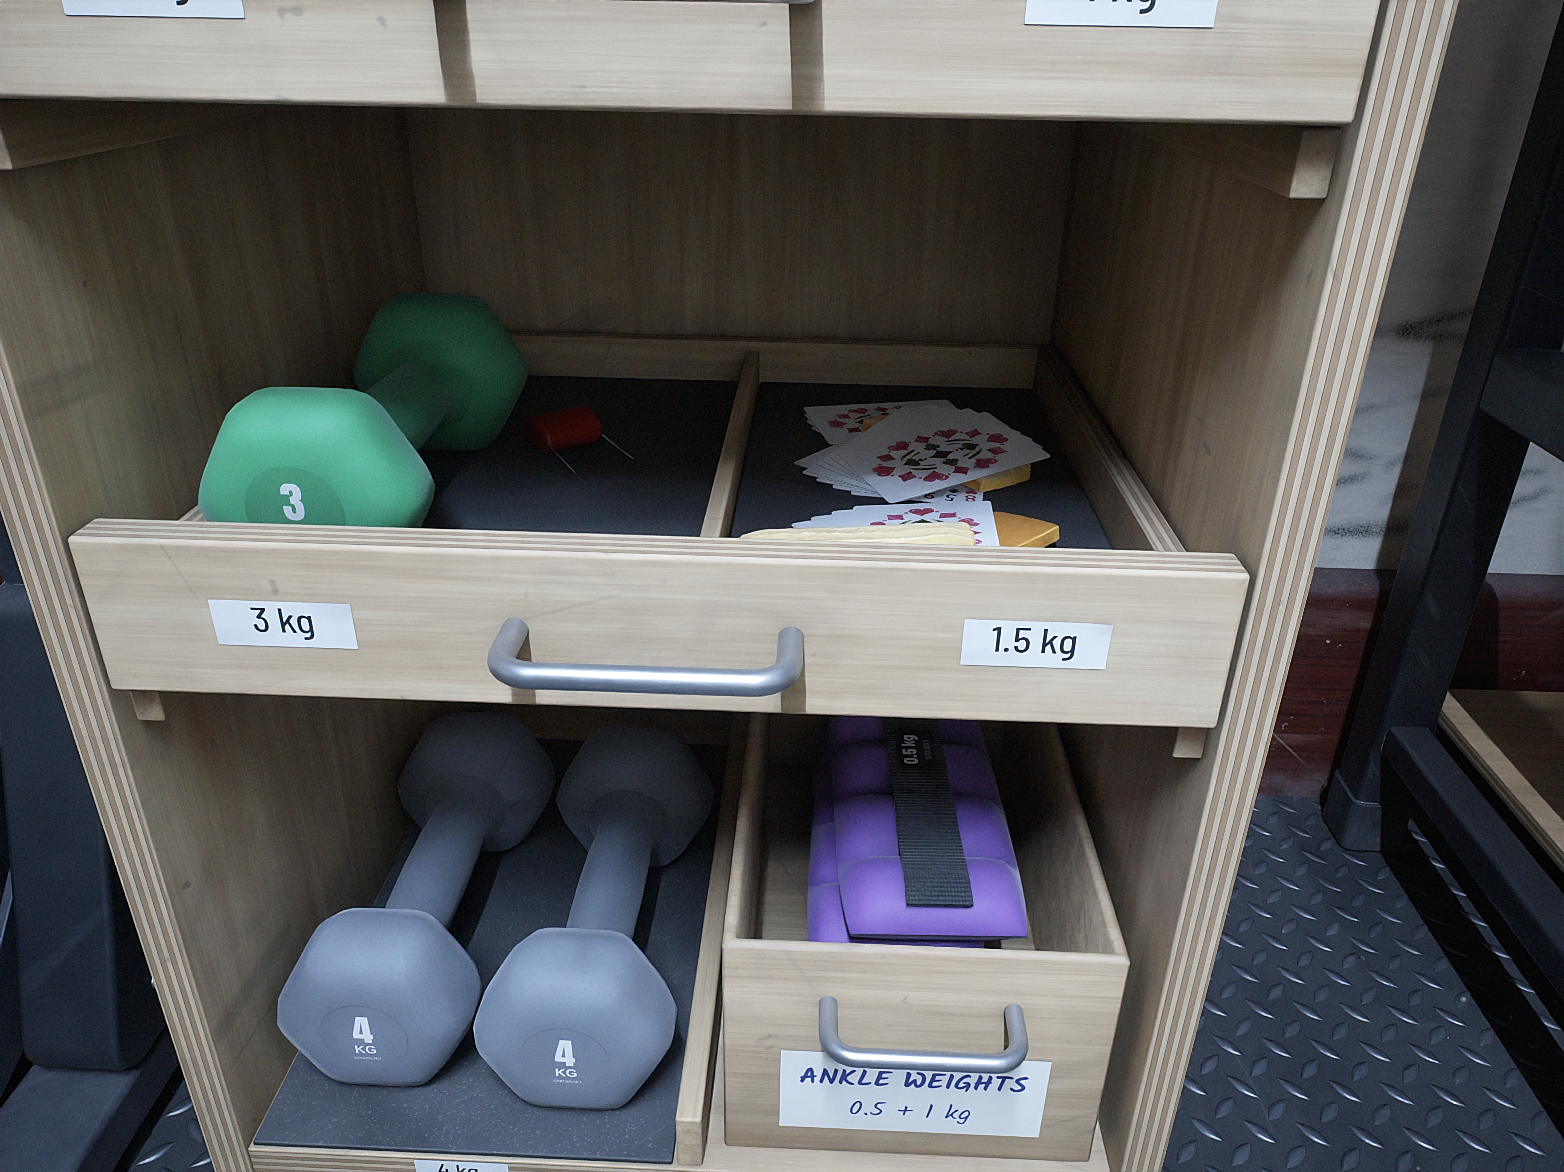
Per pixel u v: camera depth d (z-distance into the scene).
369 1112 0.545
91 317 0.399
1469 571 0.746
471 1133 0.536
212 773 0.489
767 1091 0.517
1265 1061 0.680
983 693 0.398
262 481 0.418
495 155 0.694
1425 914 0.794
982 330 0.731
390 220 0.668
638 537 0.392
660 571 0.382
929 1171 0.526
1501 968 0.750
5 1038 0.592
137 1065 0.612
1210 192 0.433
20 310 0.363
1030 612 0.383
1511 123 0.710
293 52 0.313
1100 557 0.384
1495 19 0.684
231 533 0.390
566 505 0.534
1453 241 0.743
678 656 0.396
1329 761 0.894
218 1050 0.501
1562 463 0.809
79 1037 0.587
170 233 0.445
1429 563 0.748
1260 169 0.354
